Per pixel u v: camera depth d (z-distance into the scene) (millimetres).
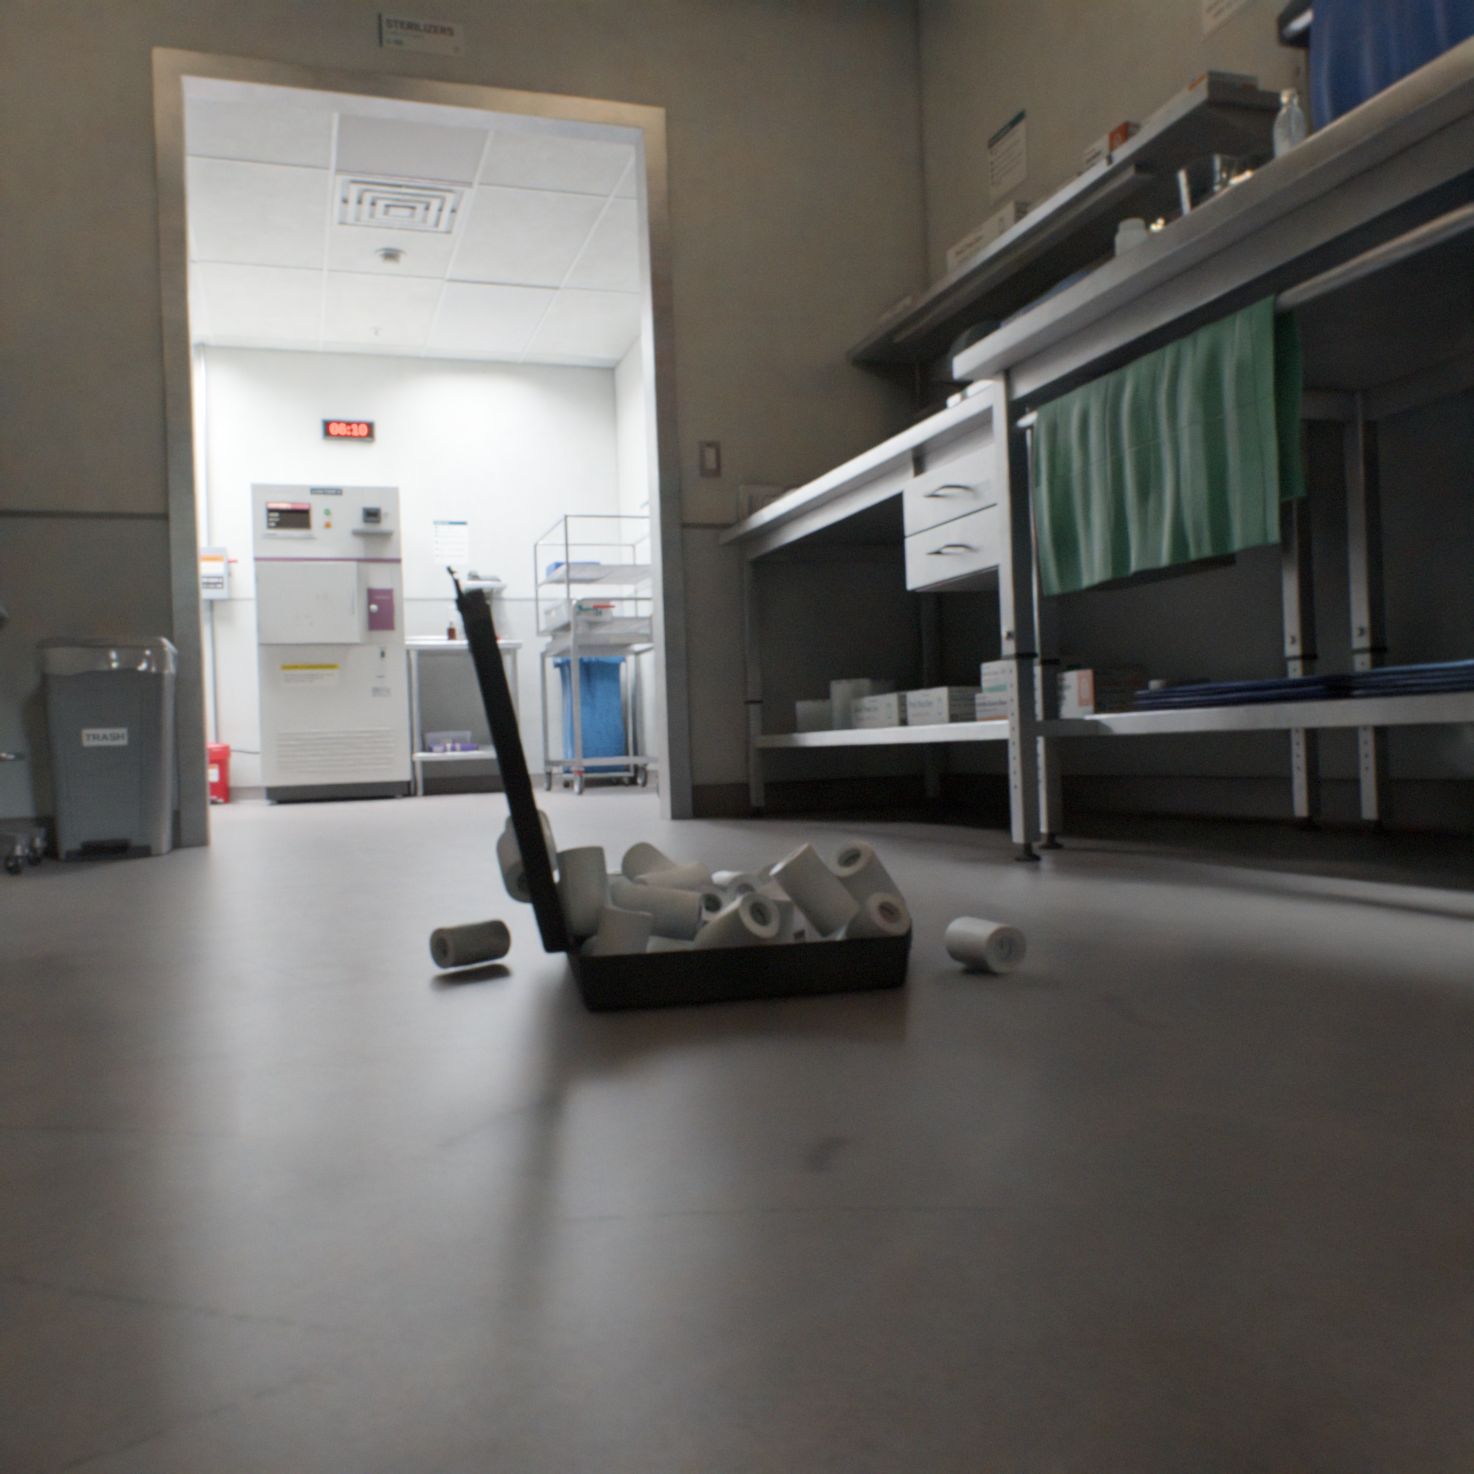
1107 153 3064
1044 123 3795
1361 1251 549
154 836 3357
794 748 4320
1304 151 1548
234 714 7991
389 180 5792
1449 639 2530
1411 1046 892
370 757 7319
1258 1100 777
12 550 3609
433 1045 1013
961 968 1263
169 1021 1151
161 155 3736
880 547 4319
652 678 8126
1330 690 1939
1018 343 2171
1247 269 1737
